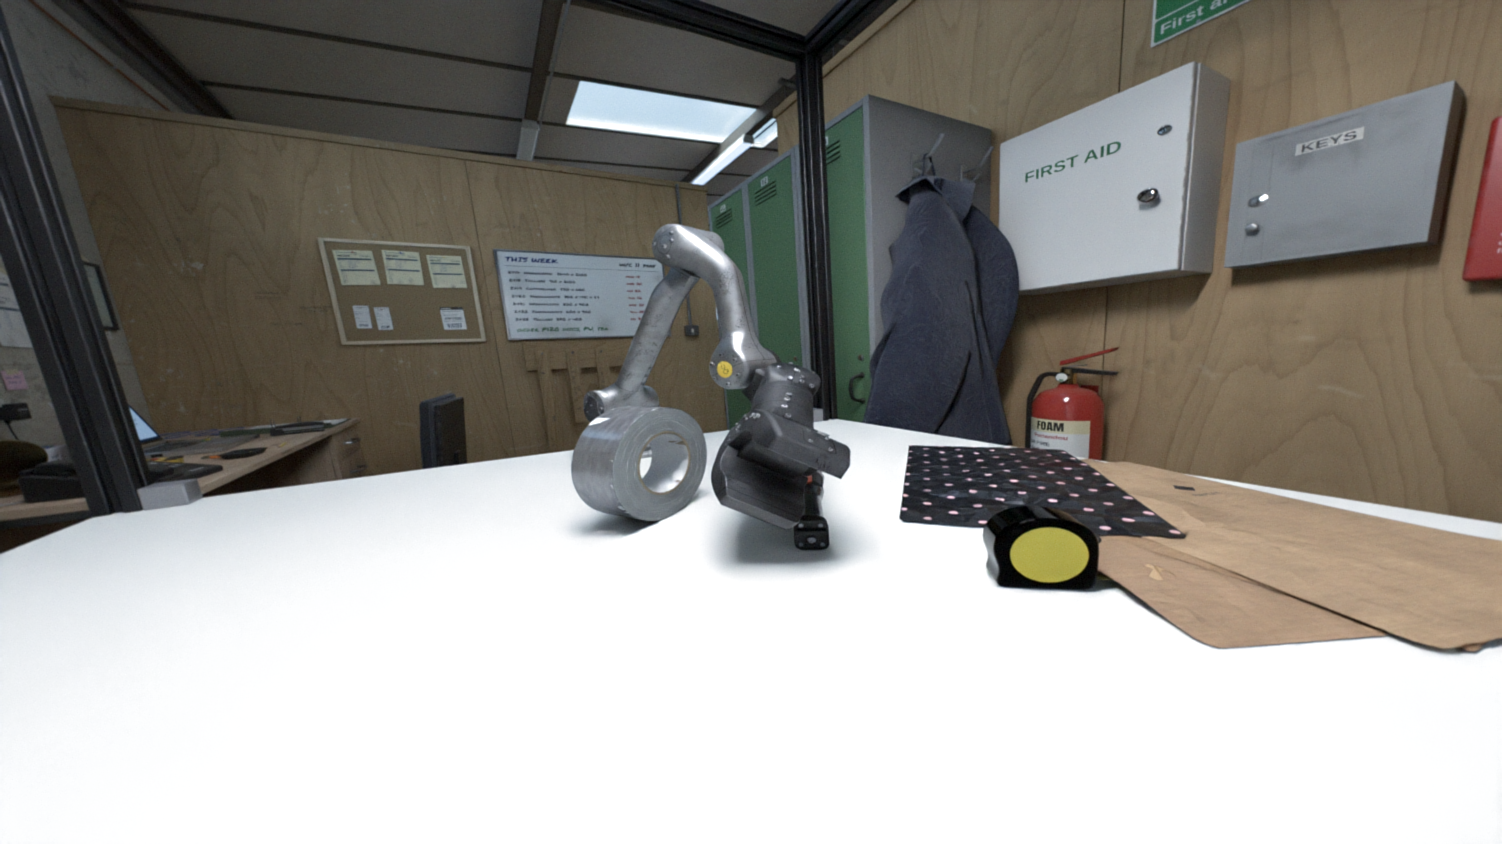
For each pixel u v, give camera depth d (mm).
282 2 2295
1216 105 878
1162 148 878
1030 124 1210
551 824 167
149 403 1999
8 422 1354
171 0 2222
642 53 2956
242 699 239
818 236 1006
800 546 389
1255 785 170
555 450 2745
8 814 180
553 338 2703
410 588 350
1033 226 1096
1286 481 912
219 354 2081
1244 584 303
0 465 959
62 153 1791
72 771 199
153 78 2382
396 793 182
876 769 183
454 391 2519
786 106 2033
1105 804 166
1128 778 175
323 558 413
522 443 2708
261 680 253
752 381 563
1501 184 657
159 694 245
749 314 584
